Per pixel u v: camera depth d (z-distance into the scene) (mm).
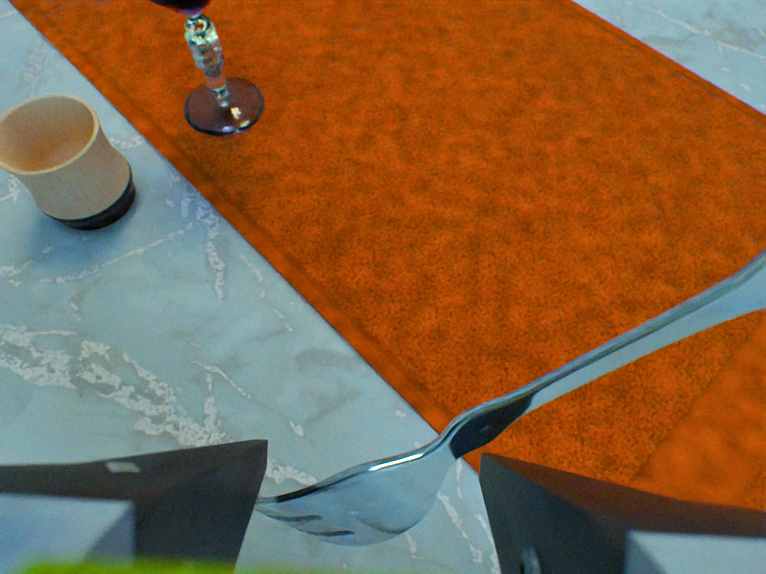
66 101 277
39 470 61
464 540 234
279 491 243
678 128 335
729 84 358
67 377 266
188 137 330
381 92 347
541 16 381
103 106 347
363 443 253
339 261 292
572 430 252
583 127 335
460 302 281
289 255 293
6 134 271
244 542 234
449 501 242
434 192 312
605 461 245
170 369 268
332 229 301
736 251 295
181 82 351
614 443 249
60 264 295
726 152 326
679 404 257
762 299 75
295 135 331
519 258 293
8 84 355
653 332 79
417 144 328
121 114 344
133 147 332
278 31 373
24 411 259
